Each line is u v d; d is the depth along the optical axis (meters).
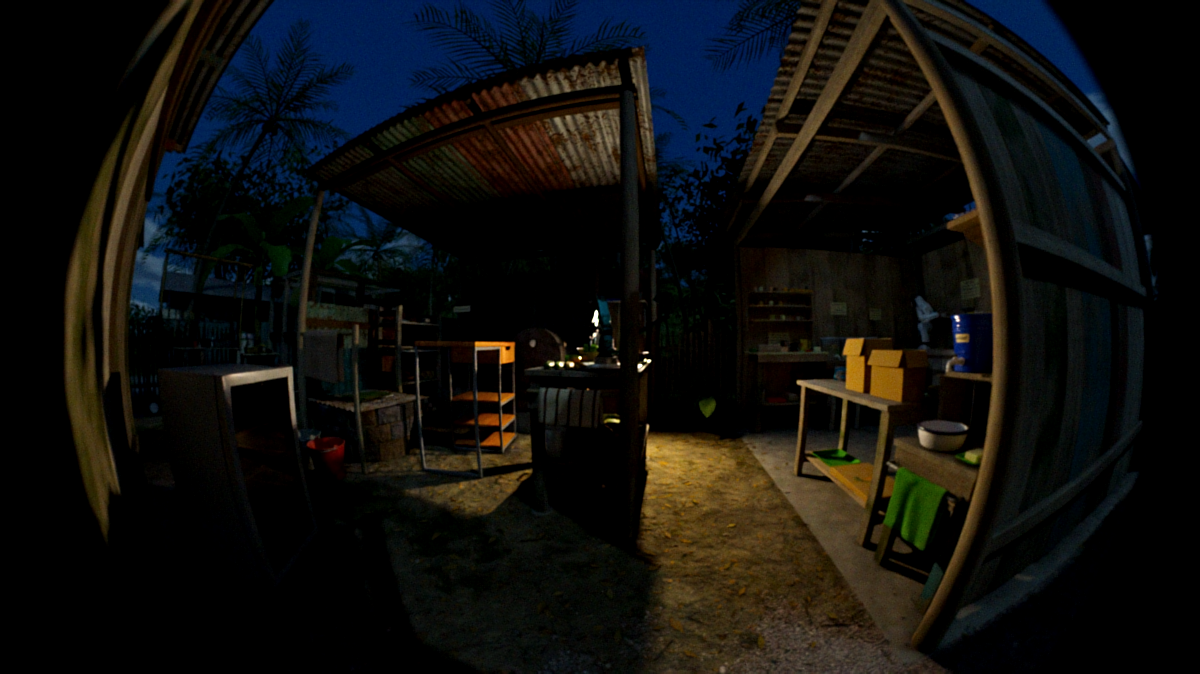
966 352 0.651
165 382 0.358
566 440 1.747
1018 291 0.325
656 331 3.982
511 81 1.452
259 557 0.477
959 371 0.713
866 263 3.277
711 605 0.843
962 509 0.473
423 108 1.553
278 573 0.532
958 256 2.184
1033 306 0.369
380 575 0.824
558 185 2.746
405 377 2.964
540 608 0.846
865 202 2.306
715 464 2.295
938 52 0.341
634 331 1.377
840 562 0.905
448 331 4.233
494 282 3.951
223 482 0.459
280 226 3.431
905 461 0.805
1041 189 0.325
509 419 2.797
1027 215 0.363
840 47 0.863
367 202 2.611
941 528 0.778
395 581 0.819
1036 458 0.332
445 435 2.870
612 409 3.387
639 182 2.688
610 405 3.392
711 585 0.958
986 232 0.397
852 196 2.336
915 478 0.677
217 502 0.429
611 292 4.088
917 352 0.972
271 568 0.506
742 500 1.659
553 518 1.530
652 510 1.633
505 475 2.068
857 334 3.293
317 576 0.665
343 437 1.806
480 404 3.487
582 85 1.546
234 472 0.490
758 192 2.527
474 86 1.446
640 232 3.810
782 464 2.138
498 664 0.563
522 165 2.288
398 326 2.839
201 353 1.716
